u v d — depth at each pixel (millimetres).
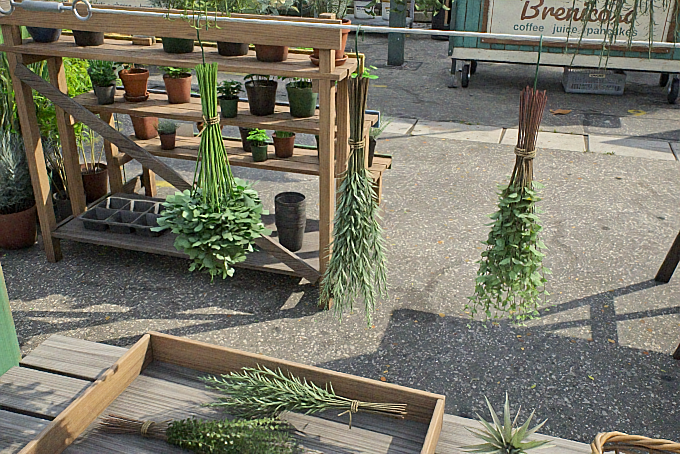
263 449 806
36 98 2720
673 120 4433
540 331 2203
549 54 4857
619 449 759
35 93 2756
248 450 761
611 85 5015
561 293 2423
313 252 2405
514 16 4820
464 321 2249
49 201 2497
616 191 3310
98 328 2186
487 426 774
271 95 2428
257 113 2448
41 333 2158
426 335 2172
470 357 2069
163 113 2465
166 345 947
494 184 3376
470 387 1940
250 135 2705
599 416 1840
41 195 2461
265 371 906
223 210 825
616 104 4789
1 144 2491
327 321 2237
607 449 759
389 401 858
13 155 2605
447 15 4981
